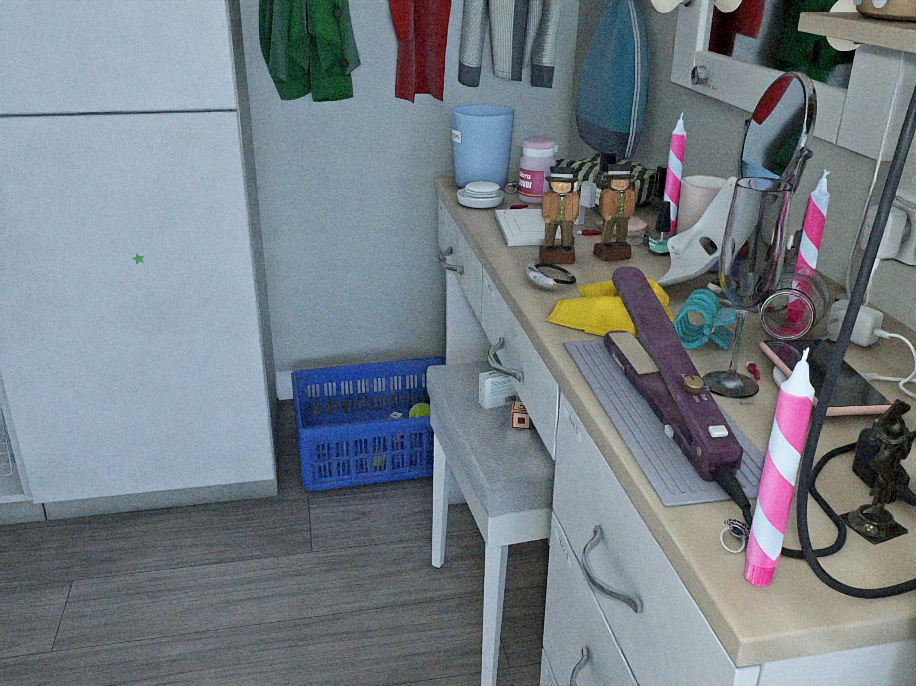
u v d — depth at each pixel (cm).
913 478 74.7
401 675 151.3
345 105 209.3
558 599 102.1
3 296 160.8
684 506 70.6
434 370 156.7
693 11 144.8
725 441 72.3
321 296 229.7
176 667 152.3
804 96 96.3
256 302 171.4
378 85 208.8
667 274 116.8
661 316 85.8
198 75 150.8
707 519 69.1
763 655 58.2
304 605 166.7
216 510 193.6
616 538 80.6
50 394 171.1
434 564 176.8
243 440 184.3
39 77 146.0
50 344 166.6
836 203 116.6
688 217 127.5
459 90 213.2
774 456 57.5
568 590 97.7
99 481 181.7
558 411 97.0
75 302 164.0
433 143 217.7
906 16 77.6
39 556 178.7
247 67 201.1
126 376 172.6
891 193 48.1
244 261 167.1
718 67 138.0
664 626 70.8
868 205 101.7
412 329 239.4
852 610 60.0
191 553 180.1
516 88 215.8
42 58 144.8
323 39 184.1
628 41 166.0
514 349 113.9
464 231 139.6
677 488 72.4
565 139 224.2
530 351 105.9
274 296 227.1
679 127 126.6
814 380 86.7
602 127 172.8
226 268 167.0
